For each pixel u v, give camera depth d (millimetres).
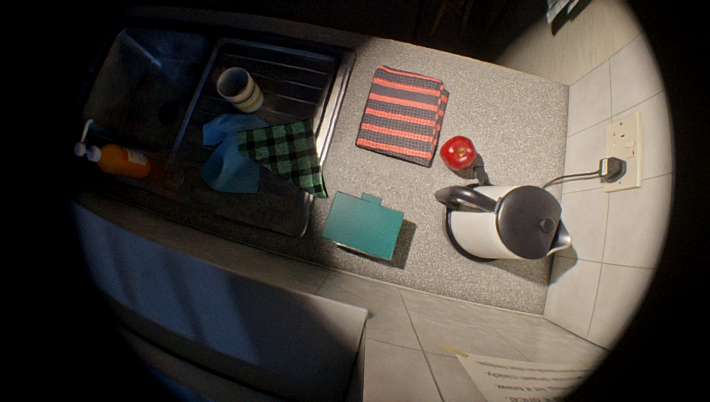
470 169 640
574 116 636
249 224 616
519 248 391
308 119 666
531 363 294
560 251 575
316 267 579
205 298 350
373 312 384
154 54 888
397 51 706
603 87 542
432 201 625
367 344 275
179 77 887
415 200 626
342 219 535
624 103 470
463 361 276
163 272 356
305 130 661
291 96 686
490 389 221
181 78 886
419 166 642
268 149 641
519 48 1102
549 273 588
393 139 627
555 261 582
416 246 605
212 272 357
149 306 346
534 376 257
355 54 701
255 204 625
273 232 613
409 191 630
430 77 670
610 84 520
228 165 620
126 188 636
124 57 791
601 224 473
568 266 535
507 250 405
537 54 923
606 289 414
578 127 612
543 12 922
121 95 820
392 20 1774
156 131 846
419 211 621
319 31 721
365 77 691
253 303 349
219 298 350
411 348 289
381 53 705
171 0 1852
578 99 631
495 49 1439
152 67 898
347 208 539
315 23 1774
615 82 504
